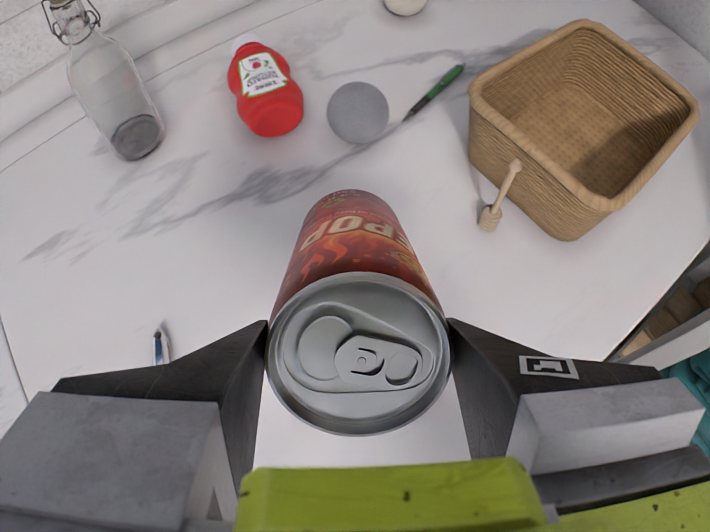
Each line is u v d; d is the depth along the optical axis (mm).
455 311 446
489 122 431
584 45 523
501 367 97
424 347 131
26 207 498
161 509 56
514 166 388
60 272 462
